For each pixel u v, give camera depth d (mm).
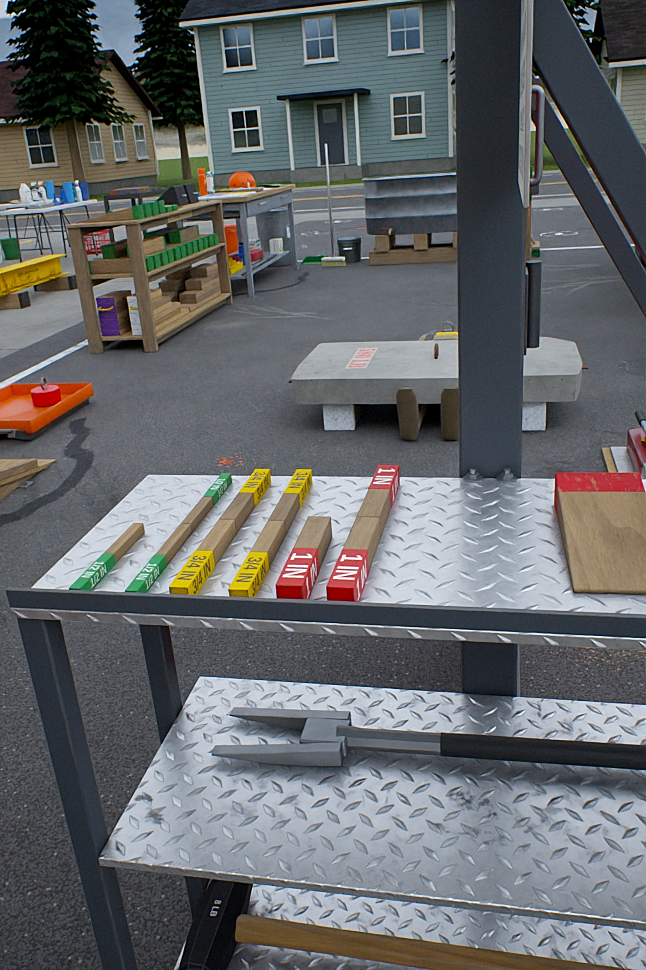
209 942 1105
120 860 915
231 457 3606
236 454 3640
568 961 1071
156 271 5630
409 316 6155
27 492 3399
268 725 1109
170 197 6421
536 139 1637
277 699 1160
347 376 3720
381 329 5807
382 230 8642
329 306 6768
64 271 10270
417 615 714
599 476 902
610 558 781
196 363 5270
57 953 1404
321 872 879
